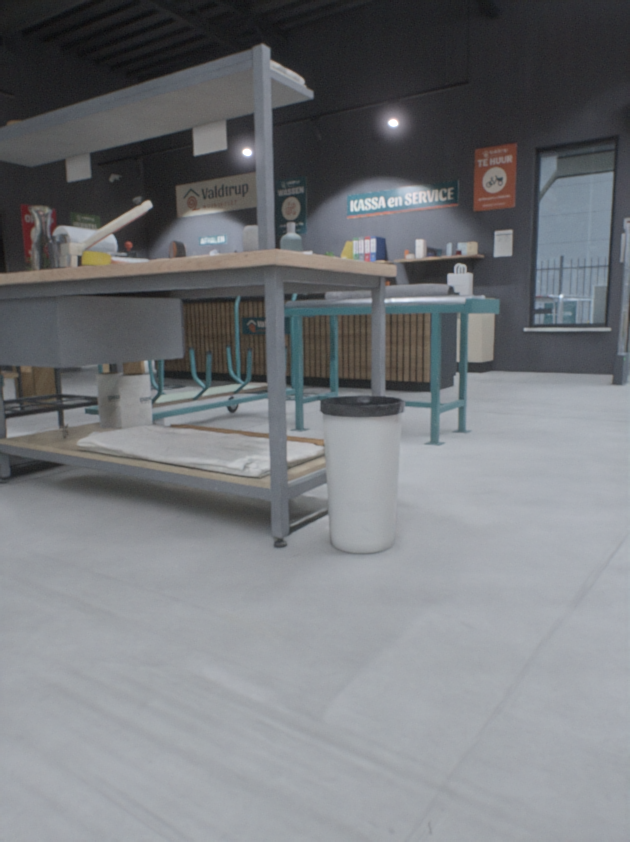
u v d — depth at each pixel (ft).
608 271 23.343
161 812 2.932
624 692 3.804
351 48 27.318
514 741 3.383
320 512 7.424
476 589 5.269
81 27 28.021
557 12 22.788
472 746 3.348
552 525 6.838
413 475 9.087
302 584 5.422
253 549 6.265
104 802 2.999
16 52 28.541
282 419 6.122
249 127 30.808
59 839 2.788
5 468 8.964
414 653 4.282
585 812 2.893
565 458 10.008
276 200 30.540
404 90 26.300
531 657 4.209
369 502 5.988
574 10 22.485
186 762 3.261
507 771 3.161
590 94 22.589
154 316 9.189
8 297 8.271
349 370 20.224
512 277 24.995
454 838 2.760
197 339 23.632
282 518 6.248
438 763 3.225
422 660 4.194
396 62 26.315
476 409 15.393
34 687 3.953
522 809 2.916
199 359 23.723
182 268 6.340
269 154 5.661
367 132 27.473
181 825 2.855
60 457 8.122
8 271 15.855
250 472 6.440
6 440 8.756
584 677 3.968
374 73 26.910
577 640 4.419
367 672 4.062
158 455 7.191
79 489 8.612
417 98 26.048
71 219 31.511
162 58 31.959
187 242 34.080
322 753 3.313
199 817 2.899
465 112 25.071
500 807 2.930
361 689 3.877
